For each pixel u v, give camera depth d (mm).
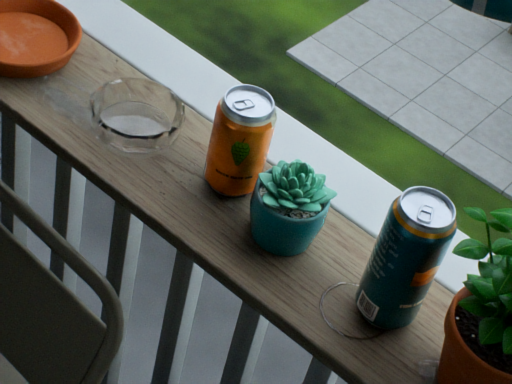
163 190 1108
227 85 1261
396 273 957
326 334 1005
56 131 1144
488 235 909
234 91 1067
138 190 1101
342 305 1036
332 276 1062
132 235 1513
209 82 1258
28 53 1221
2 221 1738
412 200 943
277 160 1177
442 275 1093
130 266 1570
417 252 931
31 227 1330
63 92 1194
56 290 1319
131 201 1089
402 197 937
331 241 1099
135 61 1261
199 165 1147
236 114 1037
